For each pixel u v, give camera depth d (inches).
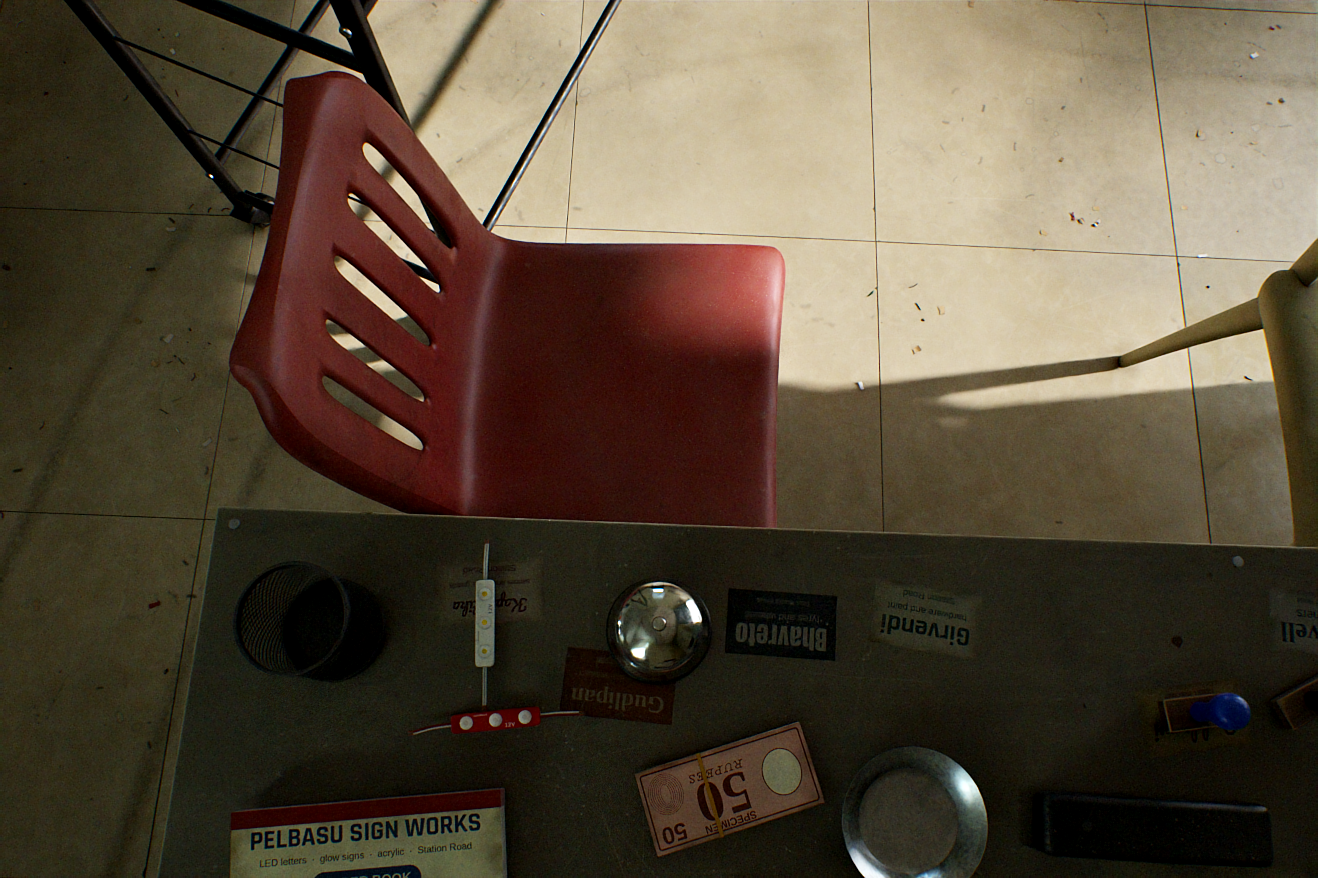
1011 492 66.30
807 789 28.44
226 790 28.54
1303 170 73.76
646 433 49.34
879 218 71.87
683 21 76.36
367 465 38.65
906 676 29.80
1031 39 76.55
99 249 70.08
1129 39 76.75
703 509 48.06
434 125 73.36
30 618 62.81
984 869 28.30
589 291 51.35
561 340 50.70
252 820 27.33
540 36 75.73
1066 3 77.59
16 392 67.00
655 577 29.87
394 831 27.35
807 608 30.31
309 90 35.91
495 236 51.16
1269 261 71.56
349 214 38.38
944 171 73.08
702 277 51.50
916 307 69.95
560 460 48.86
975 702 29.61
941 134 73.97
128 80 74.01
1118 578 30.74
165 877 27.86
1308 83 75.95
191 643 62.57
